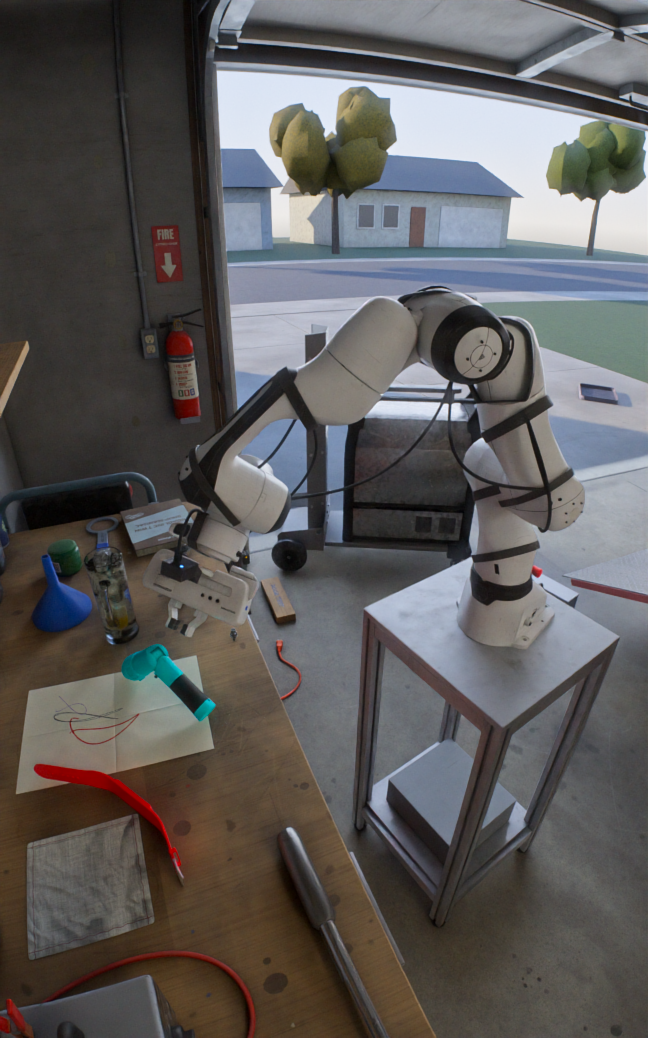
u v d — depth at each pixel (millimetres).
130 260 1925
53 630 1029
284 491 854
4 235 1725
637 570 2175
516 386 789
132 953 559
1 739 809
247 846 679
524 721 959
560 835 1556
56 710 864
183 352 2050
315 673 2149
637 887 1399
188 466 797
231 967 552
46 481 2191
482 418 864
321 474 2647
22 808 710
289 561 2707
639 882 1411
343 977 531
